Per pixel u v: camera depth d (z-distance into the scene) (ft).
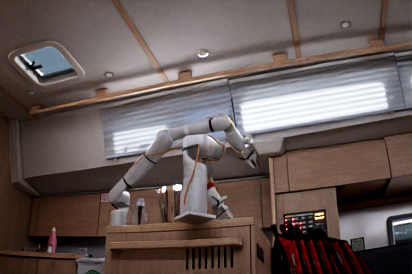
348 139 7.841
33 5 6.336
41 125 9.740
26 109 9.396
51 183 9.973
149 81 8.434
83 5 6.421
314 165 7.841
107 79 8.365
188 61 7.827
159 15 6.691
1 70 7.976
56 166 9.521
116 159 8.950
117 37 7.187
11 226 9.380
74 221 9.733
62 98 9.011
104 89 8.633
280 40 7.204
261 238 5.340
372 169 7.410
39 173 9.675
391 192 8.011
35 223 10.059
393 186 7.673
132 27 6.922
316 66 7.704
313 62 7.741
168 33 7.105
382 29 6.691
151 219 9.159
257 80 8.099
